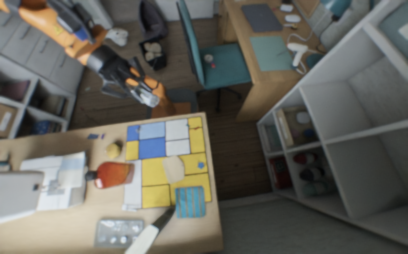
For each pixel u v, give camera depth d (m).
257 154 1.267
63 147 0.581
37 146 0.585
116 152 0.534
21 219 0.474
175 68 1.659
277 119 0.955
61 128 1.336
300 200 0.750
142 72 0.341
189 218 0.475
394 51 0.296
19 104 0.965
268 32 0.818
